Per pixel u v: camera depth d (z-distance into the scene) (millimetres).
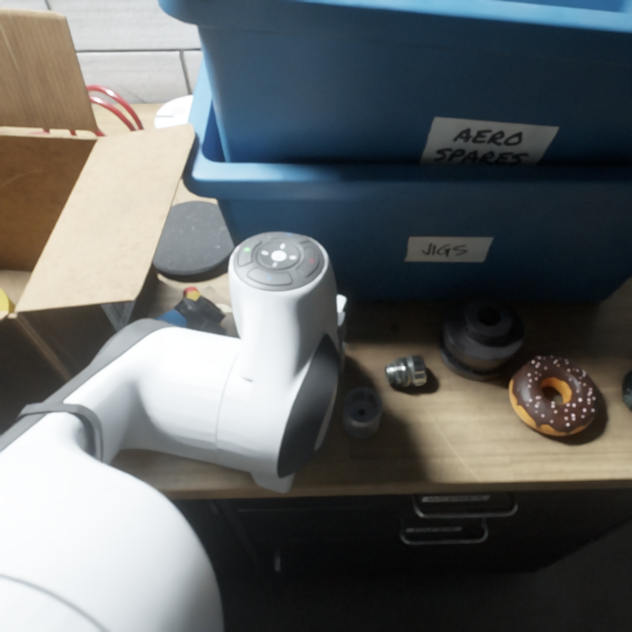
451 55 445
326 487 631
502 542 1005
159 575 176
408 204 585
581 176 527
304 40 436
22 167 633
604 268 690
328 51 444
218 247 804
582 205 584
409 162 552
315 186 532
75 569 161
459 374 704
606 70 455
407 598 1368
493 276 709
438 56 446
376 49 442
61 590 153
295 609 1354
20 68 543
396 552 1058
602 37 407
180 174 512
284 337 378
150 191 507
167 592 174
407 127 512
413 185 529
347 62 453
